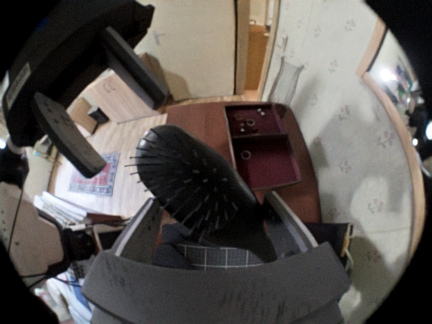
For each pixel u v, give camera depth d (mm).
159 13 558
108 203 1224
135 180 1314
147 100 59
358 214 127
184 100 1743
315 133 292
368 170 115
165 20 650
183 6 531
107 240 380
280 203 75
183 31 806
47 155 1171
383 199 69
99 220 826
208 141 371
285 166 249
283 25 242
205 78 1415
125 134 1613
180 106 443
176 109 439
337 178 211
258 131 288
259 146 272
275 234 68
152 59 1155
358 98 113
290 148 250
